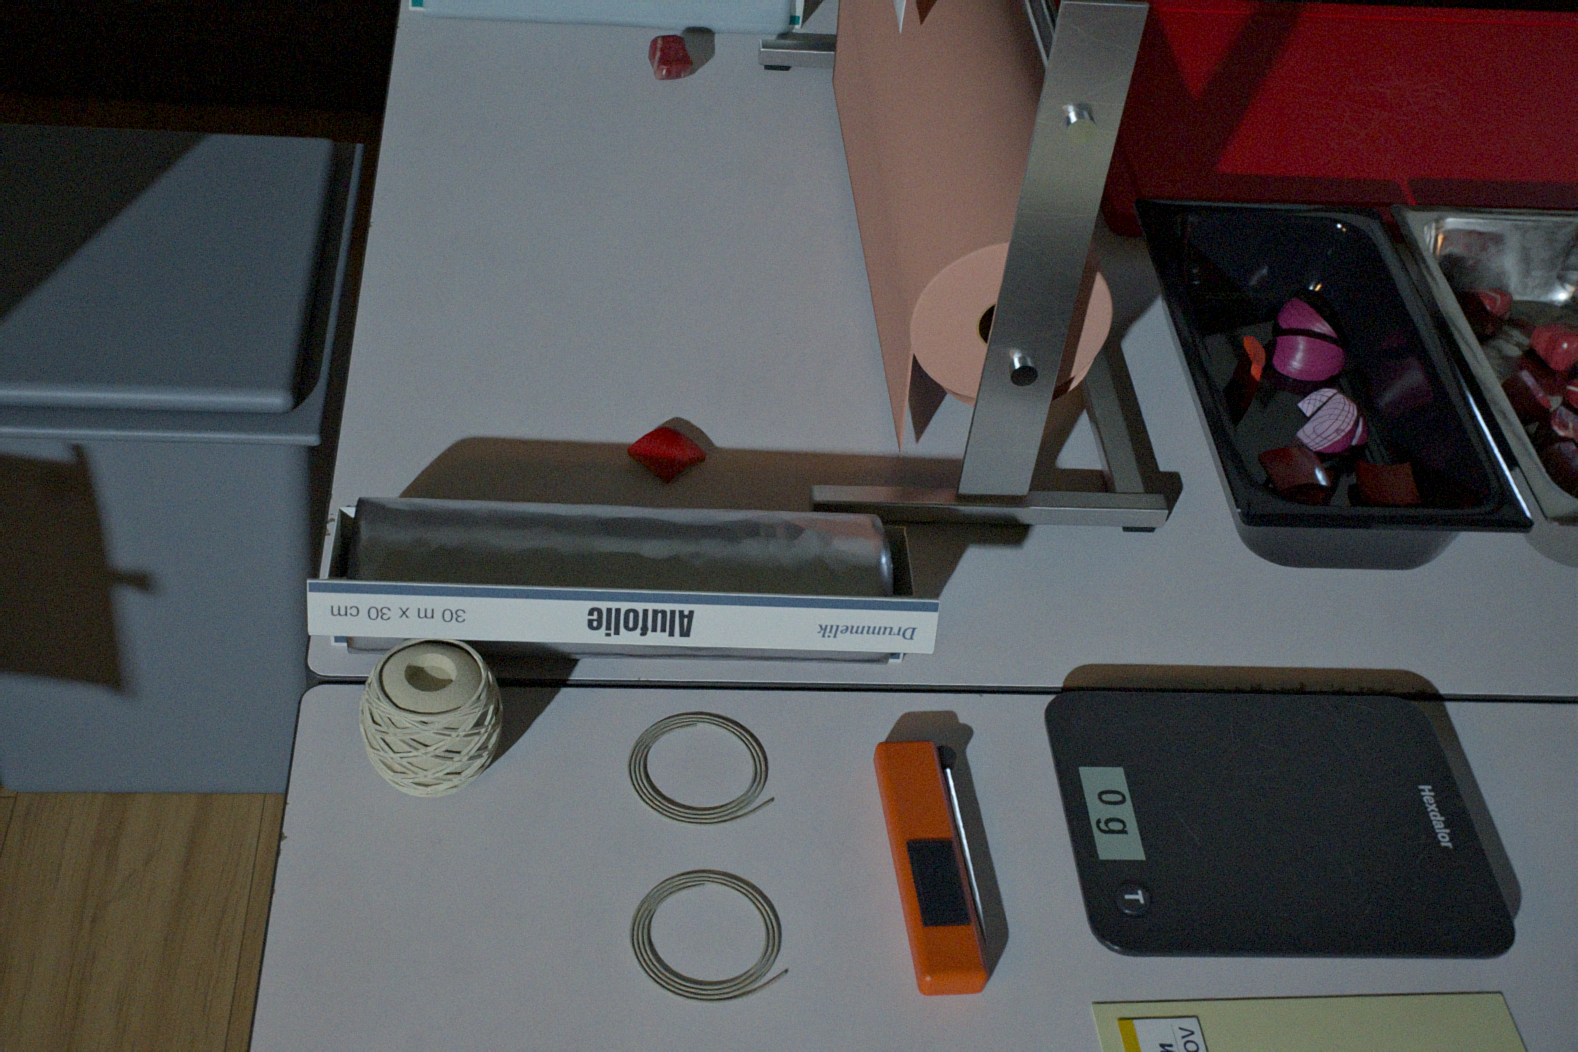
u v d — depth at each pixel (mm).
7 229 1725
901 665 1141
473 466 1233
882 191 1318
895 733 1103
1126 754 1083
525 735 1079
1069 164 1060
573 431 1265
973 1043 963
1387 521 1171
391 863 1011
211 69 2777
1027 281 1111
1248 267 1421
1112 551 1227
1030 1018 976
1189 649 1170
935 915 993
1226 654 1170
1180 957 995
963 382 1210
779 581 1101
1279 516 1166
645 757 1073
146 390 1590
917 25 1334
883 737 1100
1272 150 1548
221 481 1639
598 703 1100
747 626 1036
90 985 1776
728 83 1590
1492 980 1017
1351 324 1397
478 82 1558
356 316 1332
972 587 1193
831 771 1079
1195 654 1168
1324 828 1057
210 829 1910
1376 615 1205
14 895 1838
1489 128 1600
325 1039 935
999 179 1188
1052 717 1098
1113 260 1455
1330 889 1028
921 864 1016
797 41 1608
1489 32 1718
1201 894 1018
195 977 1791
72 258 1704
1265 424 1326
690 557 1105
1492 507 1189
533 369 1307
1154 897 1014
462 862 1015
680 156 1507
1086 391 1314
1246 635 1183
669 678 1118
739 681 1122
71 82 2777
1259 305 1425
